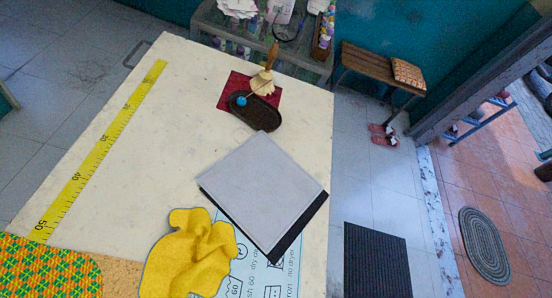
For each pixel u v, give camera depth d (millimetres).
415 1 1814
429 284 1651
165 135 636
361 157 2061
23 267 428
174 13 2160
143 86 692
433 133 2259
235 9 885
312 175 706
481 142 2696
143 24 2118
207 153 645
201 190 587
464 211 2075
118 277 458
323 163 740
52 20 1859
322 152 761
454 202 2110
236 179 626
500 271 1862
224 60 844
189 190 582
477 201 2199
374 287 1523
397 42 2059
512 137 2935
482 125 2226
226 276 505
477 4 1775
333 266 1524
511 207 2288
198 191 587
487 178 2406
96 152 563
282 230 594
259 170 659
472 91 1905
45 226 468
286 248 576
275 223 597
